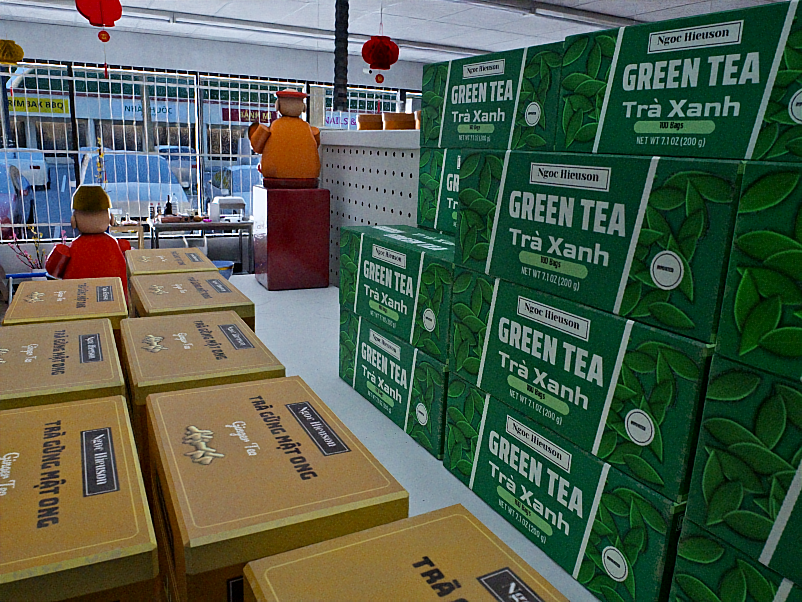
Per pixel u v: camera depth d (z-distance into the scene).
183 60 7.582
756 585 0.241
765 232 0.224
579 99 0.404
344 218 1.019
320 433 0.188
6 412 0.192
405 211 0.830
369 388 0.561
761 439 0.234
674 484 0.278
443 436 0.461
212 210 7.642
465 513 0.149
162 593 0.216
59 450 0.170
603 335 0.307
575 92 0.406
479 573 0.128
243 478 0.161
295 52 8.174
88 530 0.136
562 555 0.346
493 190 0.373
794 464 0.223
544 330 0.345
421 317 0.471
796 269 0.216
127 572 0.131
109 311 0.308
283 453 0.175
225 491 0.154
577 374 0.325
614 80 0.379
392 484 0.161
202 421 0.192
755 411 0.235
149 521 0.142
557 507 0.347
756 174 0.225
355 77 8.626
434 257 0.448
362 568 0.128
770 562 0.234
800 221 0.213
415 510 0.399
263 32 6.507
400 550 0.135
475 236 0.392
